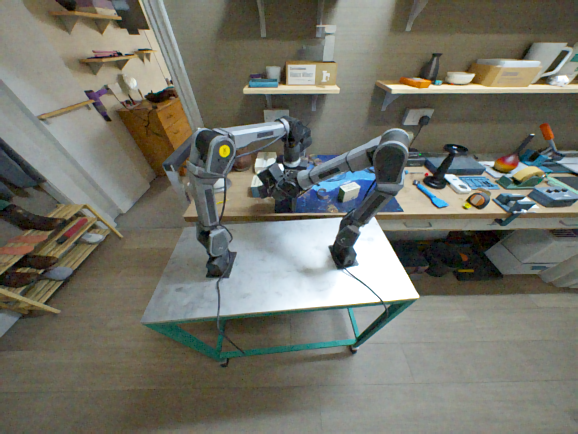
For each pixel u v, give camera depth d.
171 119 2.286
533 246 1.308
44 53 1.402
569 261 1.344
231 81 0.974
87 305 1.348
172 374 1.072
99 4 1.761
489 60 0.855
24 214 1.237
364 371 1.082
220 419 0.946
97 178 1.774
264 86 0.821
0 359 1.122
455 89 0.828
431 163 1.098
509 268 1.454
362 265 0.631
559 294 1.407
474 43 0.884
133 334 1.216
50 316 1.295
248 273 0.609
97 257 1.642
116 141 1.970
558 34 0.866
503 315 1.301
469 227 0.968
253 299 0.549
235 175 1.081
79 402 0.990
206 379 1.057
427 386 1.036
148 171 2.471
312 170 0.491
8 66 1.223
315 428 0.924
